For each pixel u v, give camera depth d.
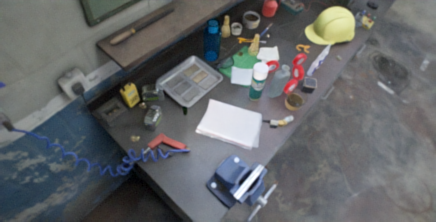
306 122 2.151
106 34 0.878
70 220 1.460
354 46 1.417
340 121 2.188
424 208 1.816
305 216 1.720
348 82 2.456
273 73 1.246
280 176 1.866
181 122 1.047
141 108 1.067
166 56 1.198
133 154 0.952
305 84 1.152
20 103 0.763
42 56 0.728
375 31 2.988
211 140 1.013
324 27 1.340
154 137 0.999
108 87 1.053
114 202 1.659
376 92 2.421
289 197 1.785
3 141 0.804
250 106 1.120
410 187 1.895
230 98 1.138
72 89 0.849
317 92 1.199
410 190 1.881
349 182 1.883
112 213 1.618
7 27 0.623
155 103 1.087
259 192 0.830
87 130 1.112
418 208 1.810
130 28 0.916
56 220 1.339
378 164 1.986
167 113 1.065
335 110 2.250
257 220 1.681
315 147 2.026
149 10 0.969
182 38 1.246
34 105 0.807
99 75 0.972
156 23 0.943
